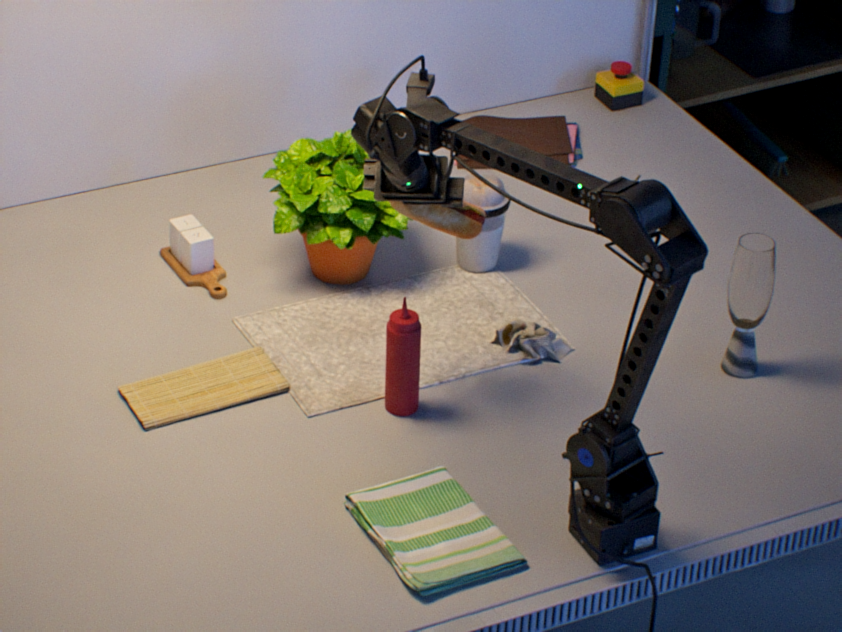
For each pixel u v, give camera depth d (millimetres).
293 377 3524
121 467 3322
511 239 3903
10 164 3887
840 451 3420
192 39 3922
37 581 3100
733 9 5385
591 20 4303
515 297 3740
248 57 3994
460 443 3402
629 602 3174
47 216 3911
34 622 3029
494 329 3658
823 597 3902
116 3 3816
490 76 4263
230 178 4044
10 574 3110
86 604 3064
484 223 3766
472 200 3721
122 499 3258
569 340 3646
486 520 3228
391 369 3410
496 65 4256
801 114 5579
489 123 4215
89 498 3258
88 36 3825
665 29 4809
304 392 3491
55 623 3029
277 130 4105
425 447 3390
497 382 3540
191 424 3417
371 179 3356
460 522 3226
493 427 3439
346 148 3693
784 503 3307
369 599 3094
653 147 4197
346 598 3094
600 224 2934
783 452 3412
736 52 5194
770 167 5442
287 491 3288
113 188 3999
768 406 3512
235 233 3886
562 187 3030
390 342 3385
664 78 4910
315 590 3105
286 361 3560
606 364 3593
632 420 3123
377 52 4115
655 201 2914
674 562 3189
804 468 3381
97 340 3597
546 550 3196
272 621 3049
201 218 3924
